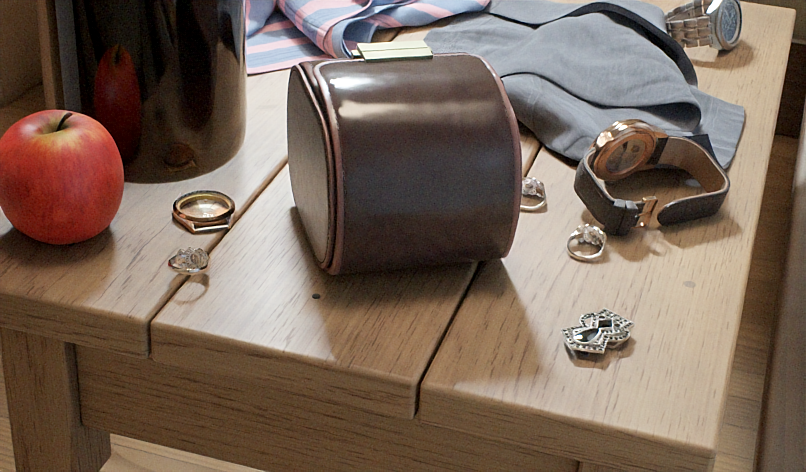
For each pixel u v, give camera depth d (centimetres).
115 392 72.1
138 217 72.2
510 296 67.4
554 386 61.2
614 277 69.4
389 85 65.3
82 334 65.6
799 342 86.6
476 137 64.7
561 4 98.5
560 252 71.3
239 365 63.6
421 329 64.6
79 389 72.8
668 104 85.8
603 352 63.7
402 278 68.3
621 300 67.6
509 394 60.6
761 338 176.1
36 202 66.3
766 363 171.4
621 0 92.9
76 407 73.2
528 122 82.5
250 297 66.2
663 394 61.2
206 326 63.9
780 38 98.5
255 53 90.7
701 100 86.9
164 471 148.3
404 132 64.0
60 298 65.3
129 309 64.8
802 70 221.4
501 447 66.1
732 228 74.4
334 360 62.1
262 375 63.5
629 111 84.6
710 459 58.2
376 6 95.3
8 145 67.0
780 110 225.8
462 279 68.5
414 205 64.5
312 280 67.8
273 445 70.6
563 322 65.7
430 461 67.9
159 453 150.8
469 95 65.6
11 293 65.7
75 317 65.2
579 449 60.0
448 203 65.0
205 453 72.3
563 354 63.4
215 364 64.0
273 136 81.1
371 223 64.3
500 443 66.0
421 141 64.1
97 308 64.8
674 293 68.4
